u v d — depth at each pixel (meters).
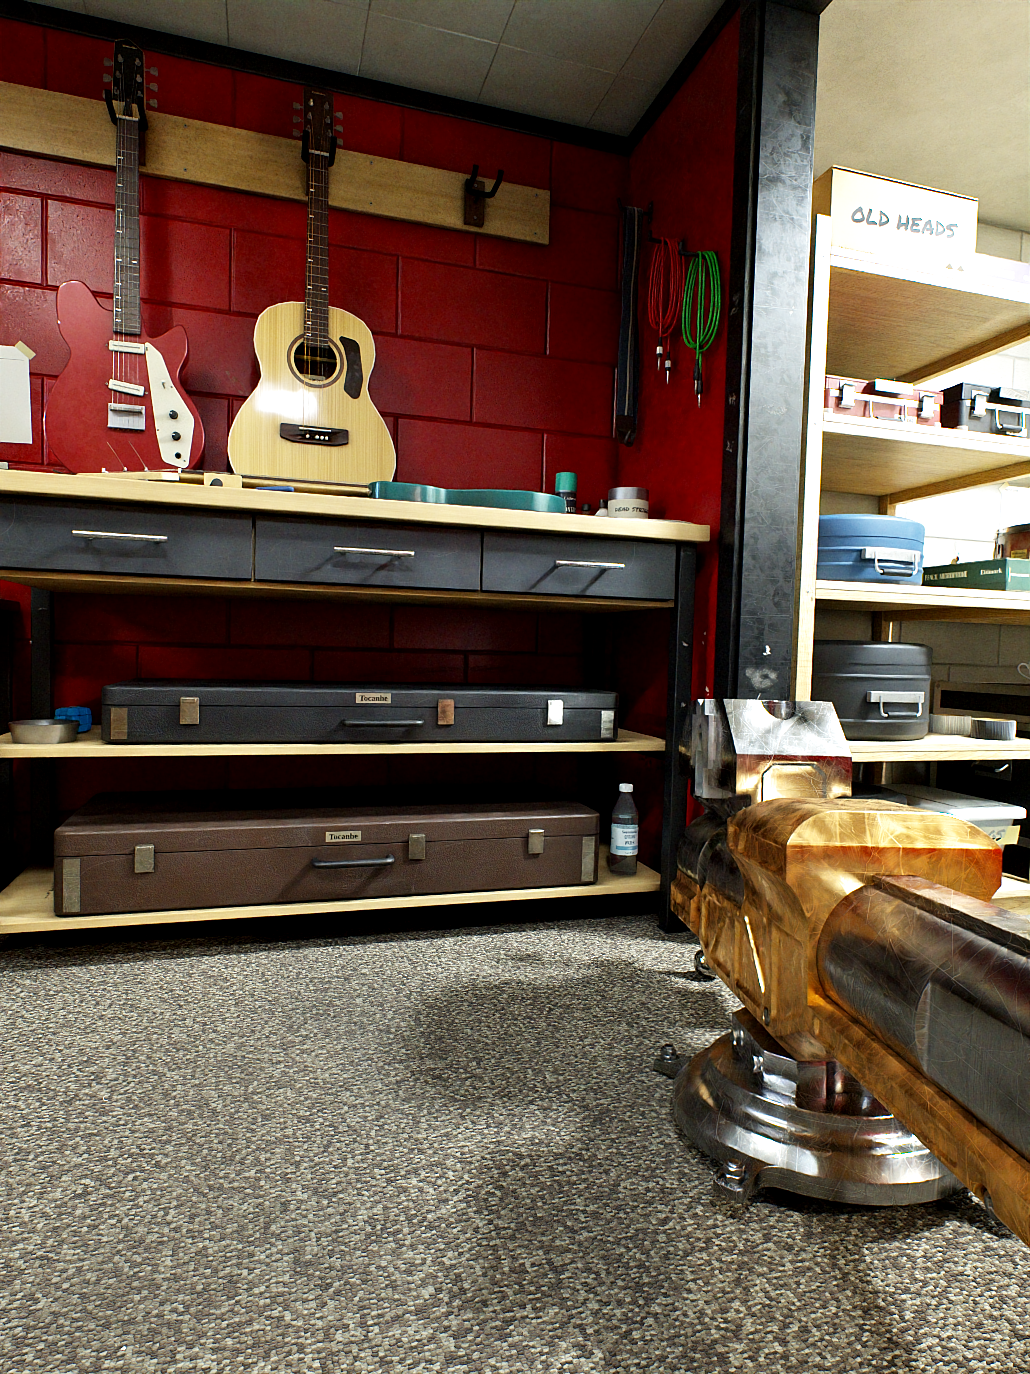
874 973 0.760
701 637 1.869
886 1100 0.710
